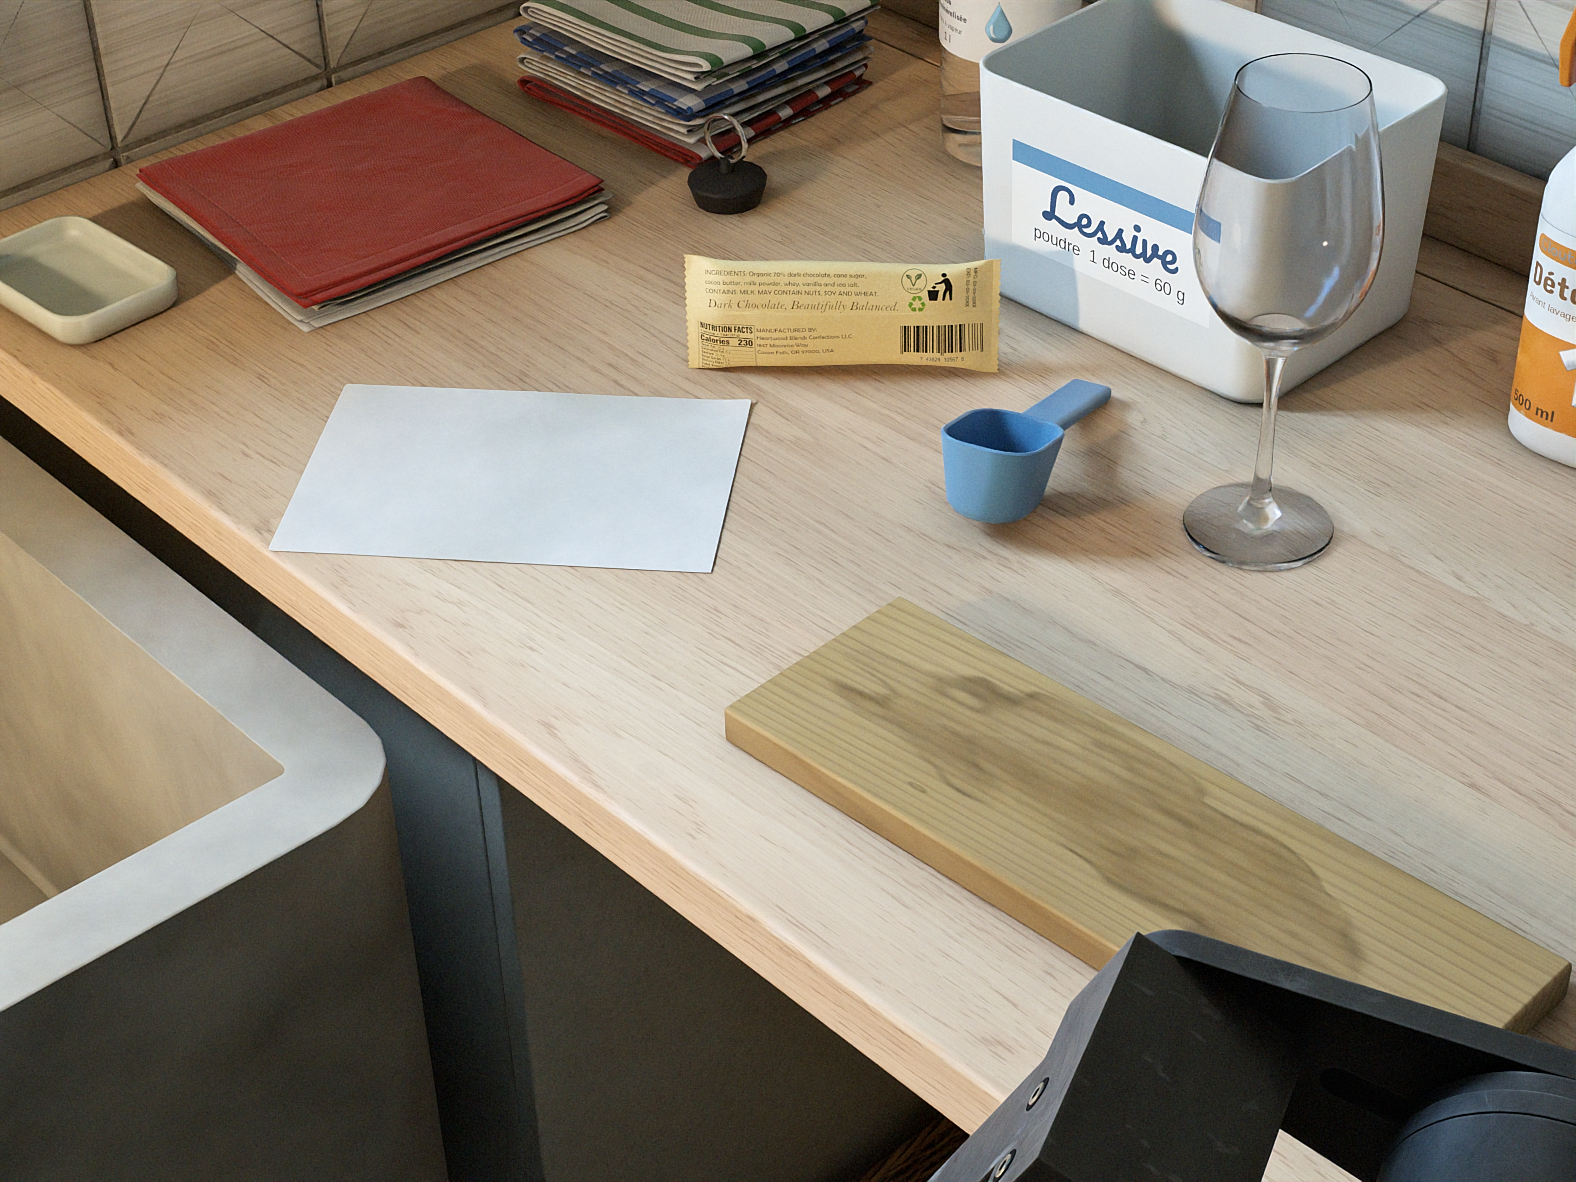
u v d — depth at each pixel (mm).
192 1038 1151
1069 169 1337
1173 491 1274
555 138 1589
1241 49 1415
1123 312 1358
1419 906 1013
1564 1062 548
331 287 1421
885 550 1240
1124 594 1208
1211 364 1330
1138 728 1103
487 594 1219
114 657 1293
